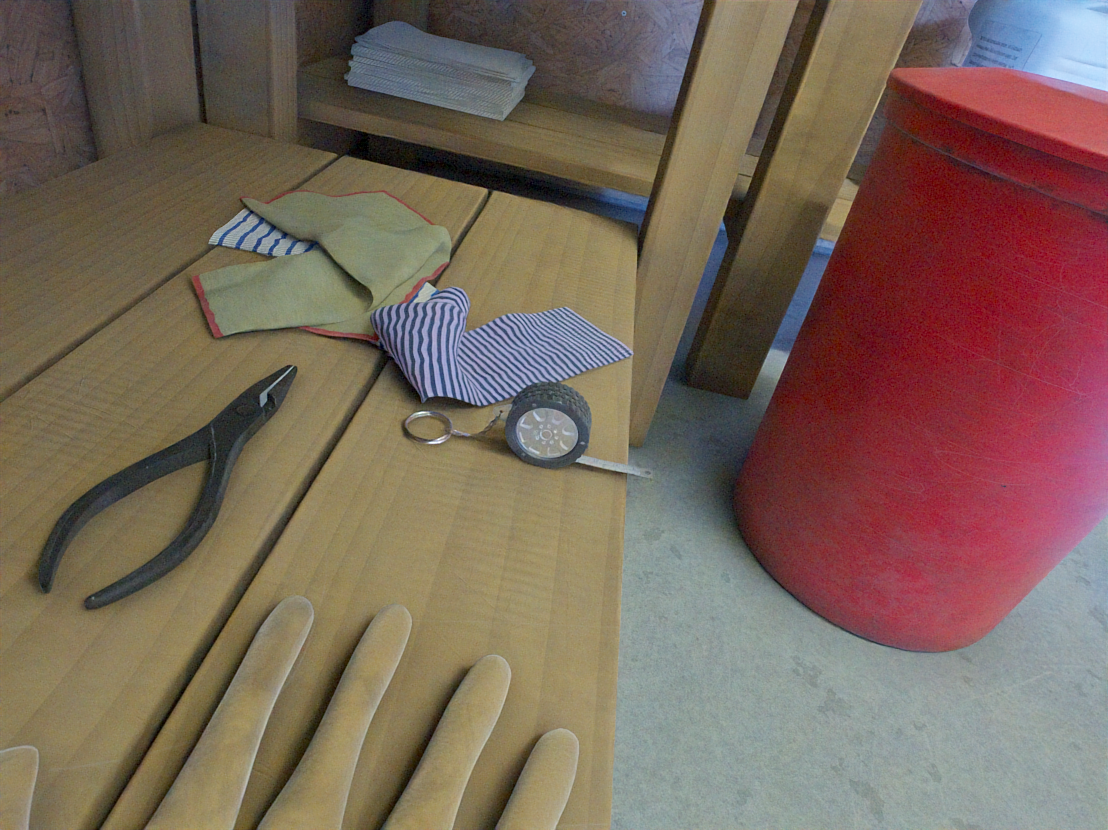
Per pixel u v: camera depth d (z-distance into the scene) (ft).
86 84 1.946
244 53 2.311
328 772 0.633
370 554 0.922
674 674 1.713
